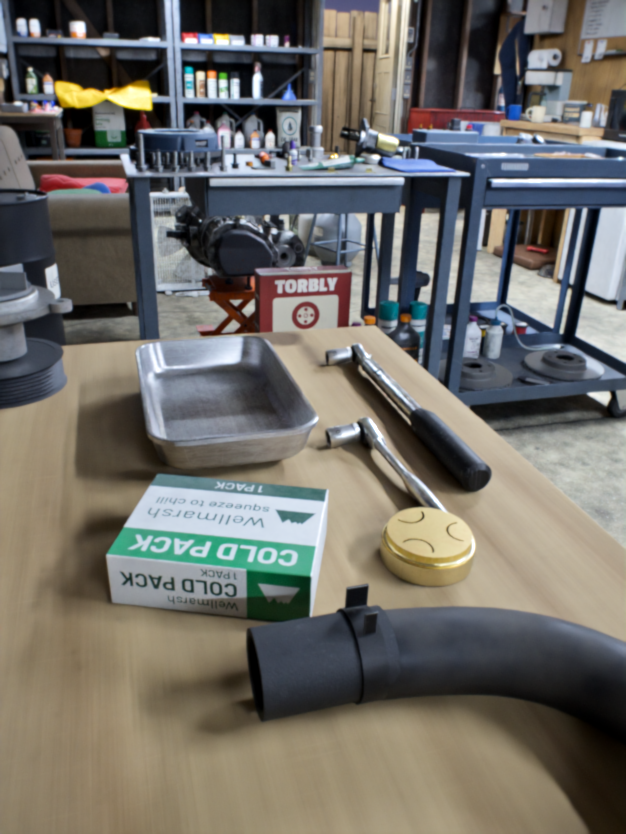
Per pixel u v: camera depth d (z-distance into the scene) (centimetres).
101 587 38.4
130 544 36.6
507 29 641.1
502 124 456.1
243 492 41.6
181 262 370.9
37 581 38.7
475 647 30.5
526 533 44.4
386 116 674.3
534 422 242.3
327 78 731.2
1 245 245.6
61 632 35.2
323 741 29.8
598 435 234.5
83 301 322.1
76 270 315.2
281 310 222.2
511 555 42.2
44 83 523.0
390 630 30.5
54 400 60.5
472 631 30.9
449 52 646.4
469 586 39.5
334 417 59.1
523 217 535.1
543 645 30.3
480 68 661.0
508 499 48.0
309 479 49.7
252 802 27.1
